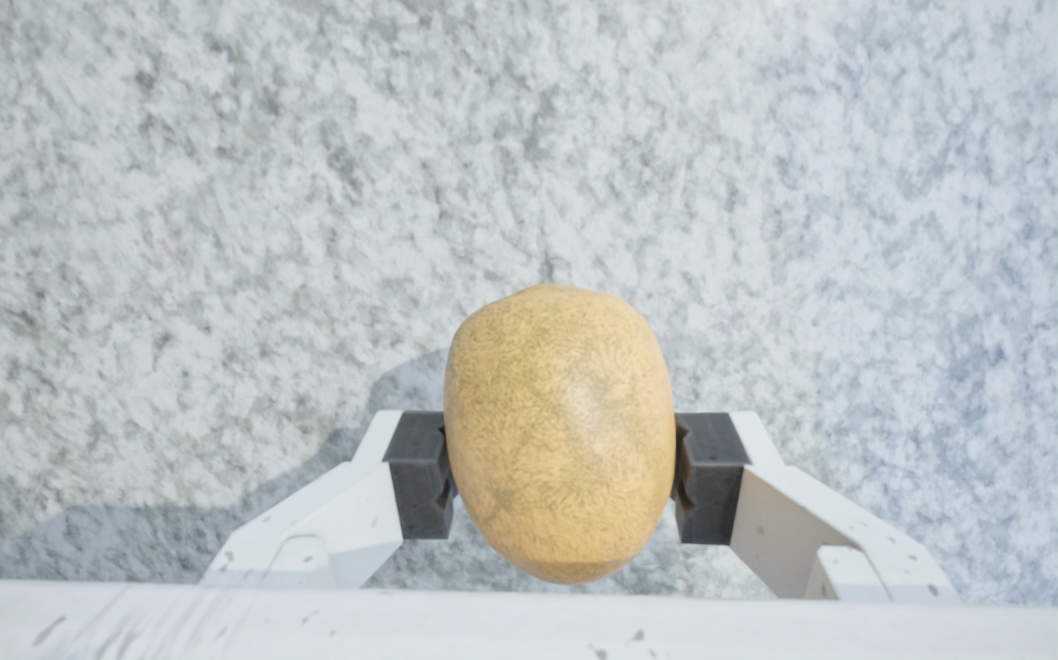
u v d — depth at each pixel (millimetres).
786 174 150
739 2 140
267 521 79
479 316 89
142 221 150
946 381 164
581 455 76
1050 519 174
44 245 151
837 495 80
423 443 96
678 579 177
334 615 57
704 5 140
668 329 159
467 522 171
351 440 164
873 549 71
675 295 157
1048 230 154
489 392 80
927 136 148
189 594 61
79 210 149
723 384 163
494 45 142
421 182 149
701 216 152
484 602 58
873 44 143
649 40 142
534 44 142
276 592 61
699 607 57
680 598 59
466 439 83
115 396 160
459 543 173
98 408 161
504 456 78
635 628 54
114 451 164
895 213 153
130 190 148
